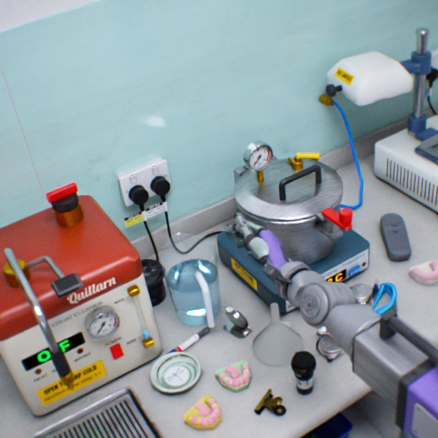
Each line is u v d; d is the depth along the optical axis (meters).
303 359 1.039
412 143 1.523
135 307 1.081
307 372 1.028
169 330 1.246
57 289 0.913
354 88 1.351
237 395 1.094
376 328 0.806
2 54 1.062
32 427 1.083
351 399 1.069
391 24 1.533
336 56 1.486
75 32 1.116
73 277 0.931
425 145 1.466
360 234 1.422
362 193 1.537
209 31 1.266
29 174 1.202
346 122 1.485
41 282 0.994
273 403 1.041
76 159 1.243
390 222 1.402
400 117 1.722
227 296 1.308
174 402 1.097
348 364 1.120
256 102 1.422
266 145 1.200
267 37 1.351
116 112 1.241
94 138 1.243
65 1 1.084
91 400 1.121
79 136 1.222
